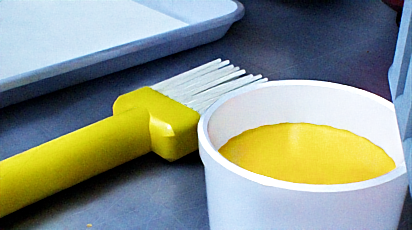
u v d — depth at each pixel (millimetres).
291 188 172
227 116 222
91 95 315
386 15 418
